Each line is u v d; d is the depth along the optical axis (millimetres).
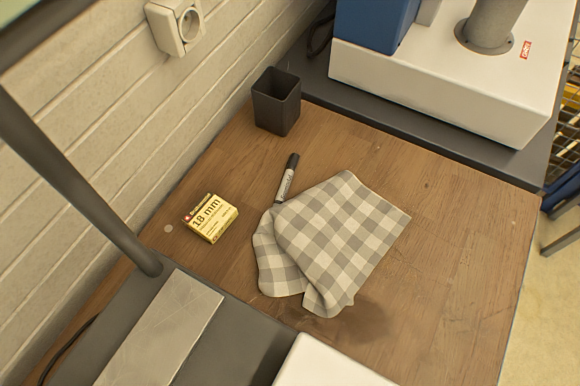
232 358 434
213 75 651
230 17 620
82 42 394
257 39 736
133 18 441
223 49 644
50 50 366
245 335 447
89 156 474
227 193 664
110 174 524
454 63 666
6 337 473
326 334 541
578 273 1478
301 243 576
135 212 618
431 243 610
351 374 346
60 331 569
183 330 439
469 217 632
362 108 760
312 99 791
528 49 683
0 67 144
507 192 656
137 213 624
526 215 632
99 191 518
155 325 442
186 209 649
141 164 582
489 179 670
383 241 611
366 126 736
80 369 430
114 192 548
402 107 760
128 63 465
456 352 525
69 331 548
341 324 548
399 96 732
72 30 378
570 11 742
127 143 529
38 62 360
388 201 651
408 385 505
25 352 517
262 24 727
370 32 652
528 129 641
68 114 418
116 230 362
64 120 416
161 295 461
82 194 300
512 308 554
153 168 611
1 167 372
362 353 527
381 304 562
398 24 613
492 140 715
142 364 421
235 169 689
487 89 632
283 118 674
